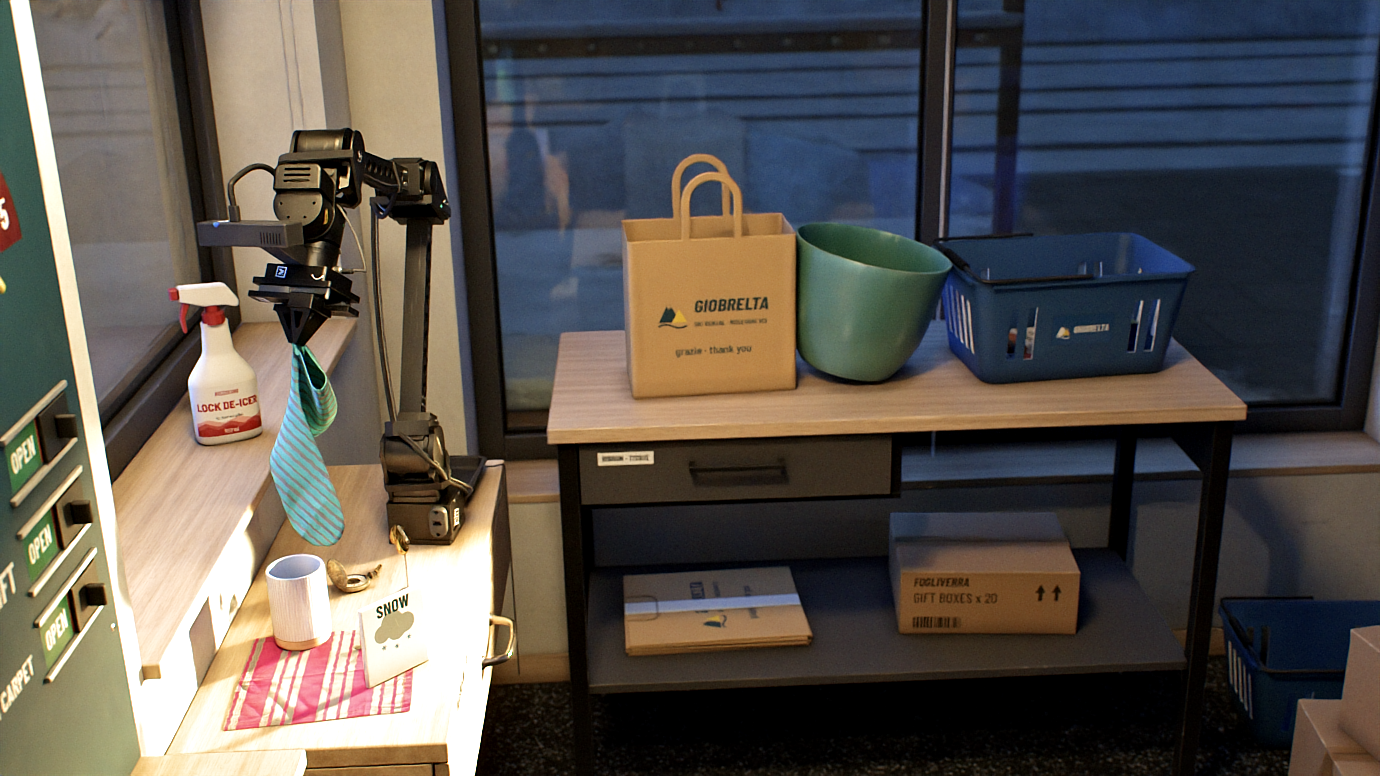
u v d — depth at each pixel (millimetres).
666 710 3346
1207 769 3099
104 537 1579
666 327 2727
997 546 3061
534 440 3488
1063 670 2889
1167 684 3411
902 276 2670
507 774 3127
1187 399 2716
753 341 2756
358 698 1849
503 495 2528
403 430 2174
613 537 3363
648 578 3209
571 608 2774
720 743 3220
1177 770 2970
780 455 2690
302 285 1722
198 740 1770
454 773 1811
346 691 1865
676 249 2679
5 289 1327
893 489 2739
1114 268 3034
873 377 2794
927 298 2728
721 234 2851
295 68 2731
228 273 2804
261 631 2013
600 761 3165
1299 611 3332
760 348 2763
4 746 1293
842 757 3163
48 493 1406
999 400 2729
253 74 2731
